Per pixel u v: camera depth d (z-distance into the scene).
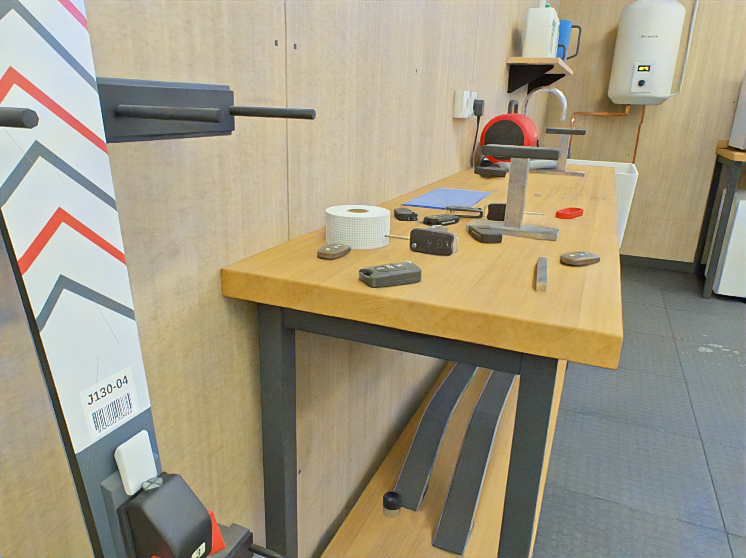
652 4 3.367
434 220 1.024
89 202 0.404
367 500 1.306
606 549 1.475
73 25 0.389
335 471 1.240
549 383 0.648
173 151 0.629
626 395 2.276
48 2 0.371
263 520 0.959
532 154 0.934
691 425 2.074
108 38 0.528
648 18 3.387
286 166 0.858
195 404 0.735
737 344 2.818
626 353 2.670
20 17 0.354
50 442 0.534
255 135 0.771
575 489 1.703
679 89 3.748
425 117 1.465
